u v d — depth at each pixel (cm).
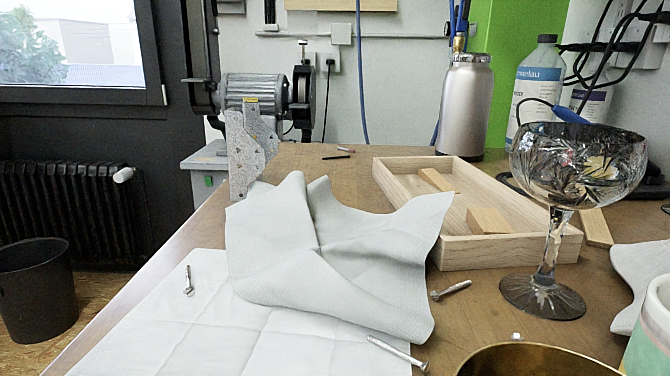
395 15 150.6
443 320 30.7
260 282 31.5
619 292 34.8
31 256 159.5
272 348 27.4
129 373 25.0
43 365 138.2
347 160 74.8
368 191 58.6
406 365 26.1
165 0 152.1
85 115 169.8
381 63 156.8
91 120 172.1
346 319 28.7
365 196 56.5
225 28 154.7
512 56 102.6
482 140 74.2
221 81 130.4
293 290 30.0
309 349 27.3
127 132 173.3
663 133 67.6
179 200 181.0
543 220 43.3
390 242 36.3
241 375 25.1
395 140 167.3
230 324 29.6
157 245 192.4
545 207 53.7
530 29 100.2
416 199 45.0
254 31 154.6
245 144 51.1
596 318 31.3
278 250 39.0
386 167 64.5
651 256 33.5
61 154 178.1
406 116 163.6
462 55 70.1
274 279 30.8
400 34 151.1
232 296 33.0
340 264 37.8
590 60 83.6
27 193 168.0
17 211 175.7
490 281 36.1
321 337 28.4
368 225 46.7
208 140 170.6
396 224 44.1
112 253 178.1
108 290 181.2
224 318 30.3
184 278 35.5
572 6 96.4
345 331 29.2
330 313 29.1
